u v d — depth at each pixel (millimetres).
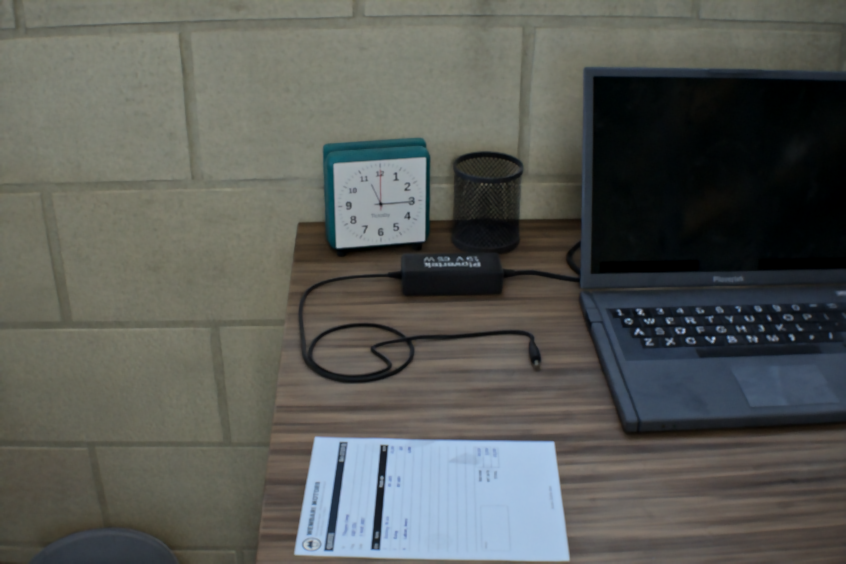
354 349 1032
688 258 1091
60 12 1162
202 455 1465
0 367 1389
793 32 1194
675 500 824
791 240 1090
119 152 1246
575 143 1256
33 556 1554
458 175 1184
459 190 1193
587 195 1078
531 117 1239
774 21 1188
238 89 1213
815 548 766
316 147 1250
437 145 1253
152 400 1419
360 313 1094
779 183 1080
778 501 818
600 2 1175
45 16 1164
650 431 903
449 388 971
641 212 1082
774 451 877
